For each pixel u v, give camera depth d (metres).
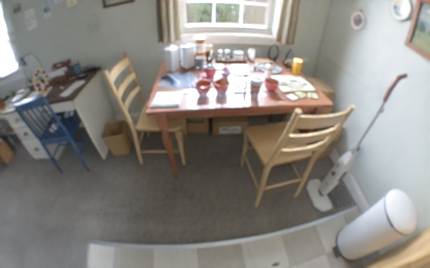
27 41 1.052
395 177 0.875
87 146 1.684
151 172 1.511
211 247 1.067
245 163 1.627
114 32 1.315
